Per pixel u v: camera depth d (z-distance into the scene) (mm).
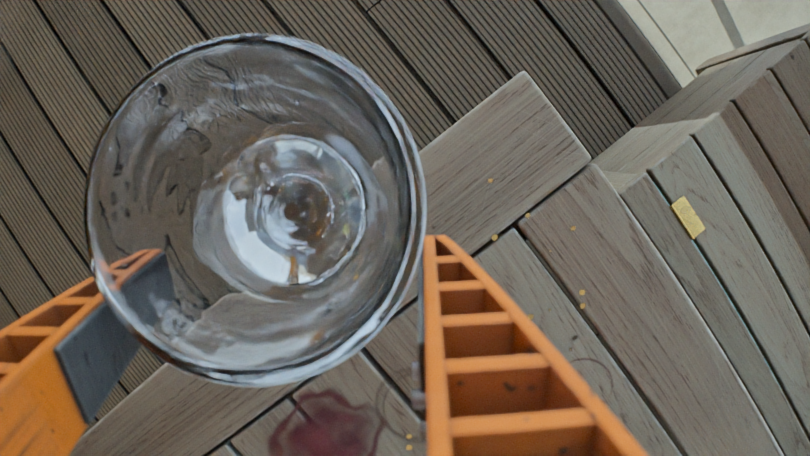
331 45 1133
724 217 699
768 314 715
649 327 423
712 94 816
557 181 410
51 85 1176
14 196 1224
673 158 692
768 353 724
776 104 671
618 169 849
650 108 1114
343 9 1119
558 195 412
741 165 687
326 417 450
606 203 411
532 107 403
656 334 424
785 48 712
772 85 668
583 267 419
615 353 429
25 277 1255
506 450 51
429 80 1132
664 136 814
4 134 1202
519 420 51
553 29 1102
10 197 1225
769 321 717
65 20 1151
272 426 455
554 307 426
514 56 1117
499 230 419
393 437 449
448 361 62
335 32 1129
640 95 1111
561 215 414
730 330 722
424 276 85
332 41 1130
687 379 428
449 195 416
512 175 412
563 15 1097
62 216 1224
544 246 418
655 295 419
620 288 420
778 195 690
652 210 704
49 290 1258
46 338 71
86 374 74
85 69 1168
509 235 419
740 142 683
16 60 1173
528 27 1106
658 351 426
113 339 83
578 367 432
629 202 704
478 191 415
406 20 1116
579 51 1107
